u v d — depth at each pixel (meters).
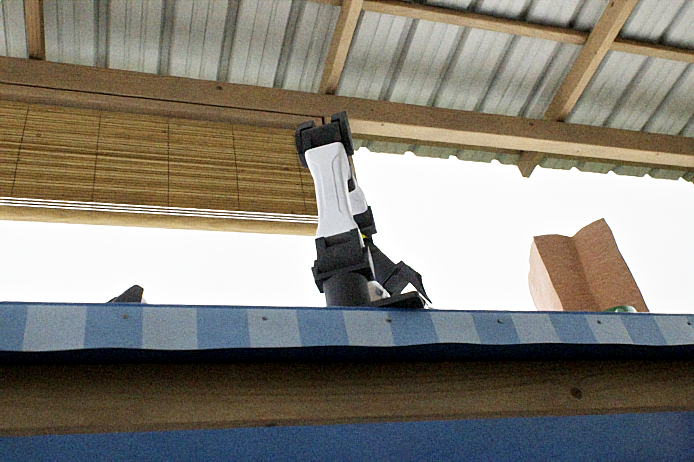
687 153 3.431
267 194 2.523
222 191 2.472
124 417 0.778
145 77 2.679
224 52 2.933
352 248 0.982
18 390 0.763
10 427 0.738
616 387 1.003
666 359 1.065
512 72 3.245
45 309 0.755
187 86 2.714
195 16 2.757
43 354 0.777
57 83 2.531
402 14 2.852
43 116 2.479
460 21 2.926
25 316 0.744
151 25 2.748
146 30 2.760
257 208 2.469
